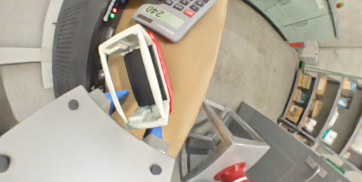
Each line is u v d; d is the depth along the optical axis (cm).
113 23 10.6
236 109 98.4
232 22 67.8
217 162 27.7
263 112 100.9
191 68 15.1
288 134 26.4
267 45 70.6
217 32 12.9
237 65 83.0
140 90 9.0
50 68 10.2
